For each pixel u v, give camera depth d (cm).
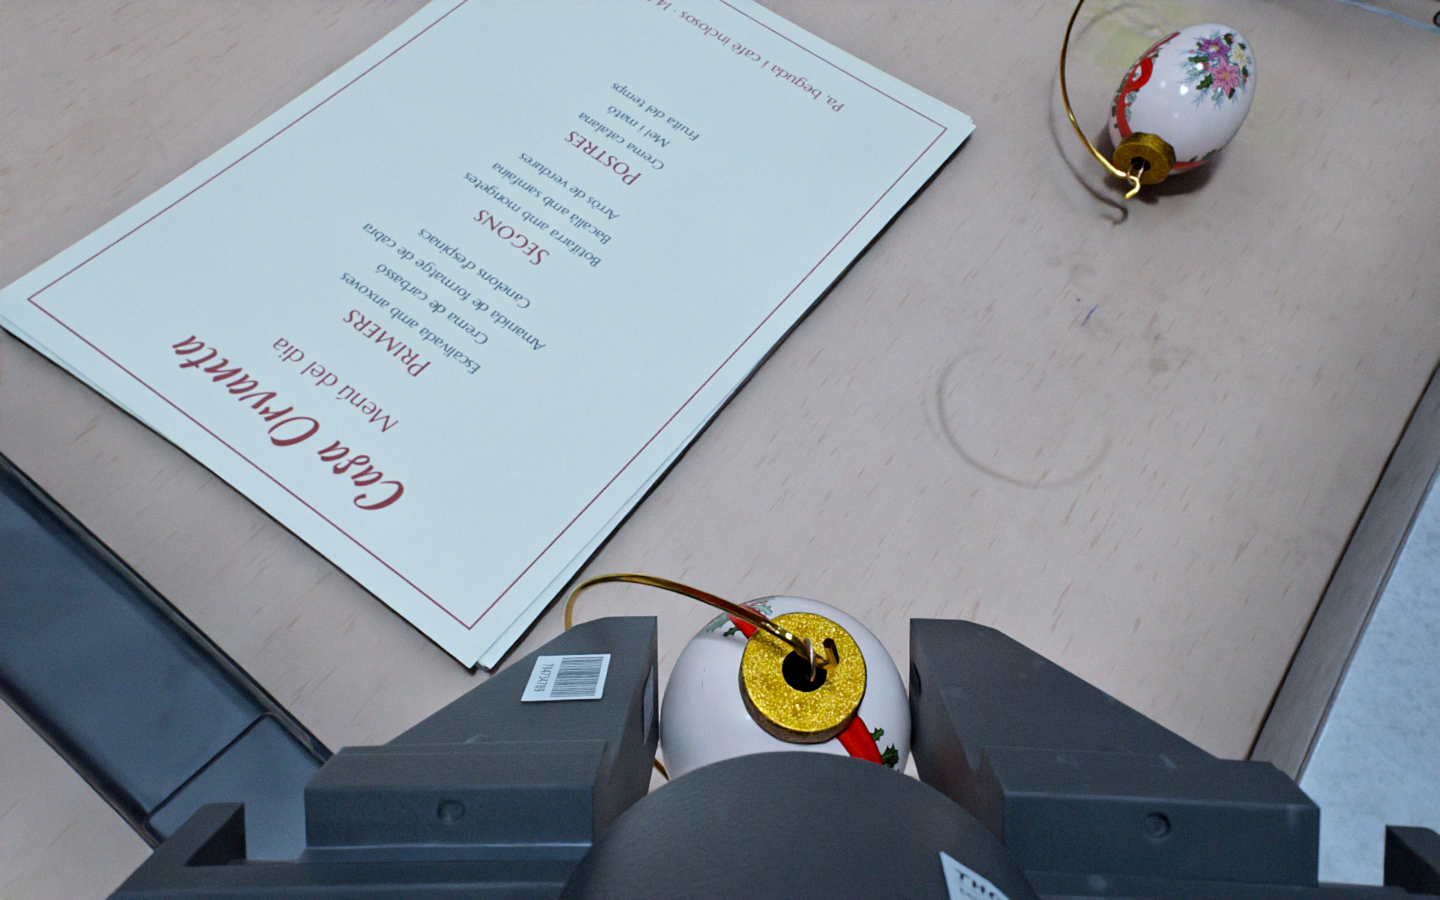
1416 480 36.9
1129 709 18.1
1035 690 18.8
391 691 35.6
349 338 41.1
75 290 41.4
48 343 40.2
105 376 39.7
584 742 15.3
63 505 38.1
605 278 43.2
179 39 48.6
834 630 20.3
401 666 36.0
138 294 41.4
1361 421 42.8
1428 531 34.5
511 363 41.0
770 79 49.0
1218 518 40.4
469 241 43.6
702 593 20.3
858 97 48.7
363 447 38.9
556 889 13.1
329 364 40.5
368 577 36.6
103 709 30.8
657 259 43.8
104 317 40.9
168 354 40.3
